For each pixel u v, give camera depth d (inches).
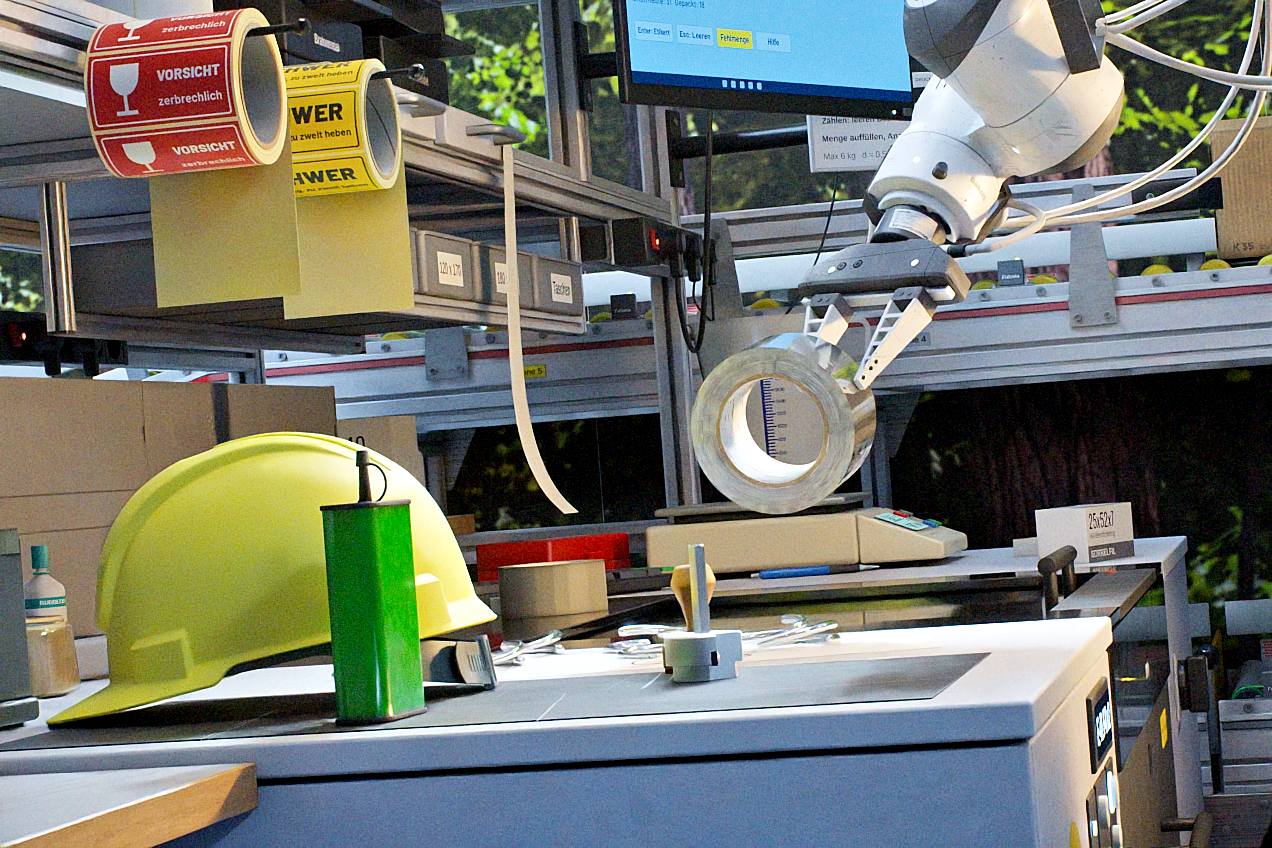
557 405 159.96
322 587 71.50
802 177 180.54
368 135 89.35
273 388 133.45
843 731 61.62
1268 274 151.83
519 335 117.66
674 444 151.42
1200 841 99.32
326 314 90.09
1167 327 152.77
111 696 72.19
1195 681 124.90
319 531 71.85
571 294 131.72
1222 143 155.79
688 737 62.34
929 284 84.62
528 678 78.42
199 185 80.28
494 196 126.30
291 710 72.75
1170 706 119.64
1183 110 175.58
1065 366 153.90
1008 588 116.47
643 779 62.67
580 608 112.46
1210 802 152.20
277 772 64.31
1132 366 153.16
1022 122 85.41
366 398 162.46
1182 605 137.86
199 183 80.28
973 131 87.15
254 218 79.94
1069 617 87.43
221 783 62.22
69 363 127.82
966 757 61.19
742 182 181.34
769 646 83.79
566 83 132.29
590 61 132.32
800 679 70.40
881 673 70.37
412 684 68.16
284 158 79.75
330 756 64.05
